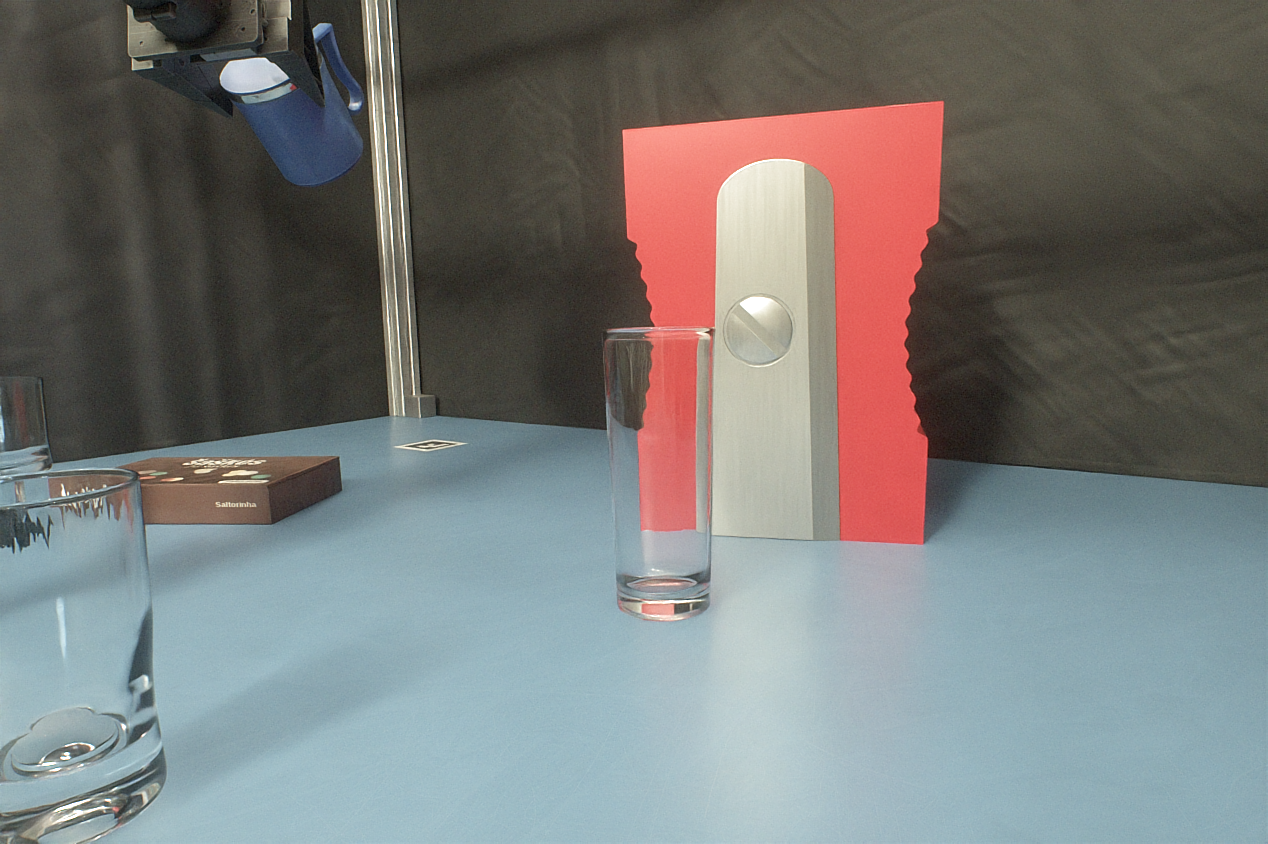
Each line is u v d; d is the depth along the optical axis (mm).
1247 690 351
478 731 333
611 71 1082
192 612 478
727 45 978
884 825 266
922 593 478
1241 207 705
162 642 435
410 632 440
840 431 578
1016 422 843
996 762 301
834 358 569
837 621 439
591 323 1164
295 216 1246
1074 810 272
